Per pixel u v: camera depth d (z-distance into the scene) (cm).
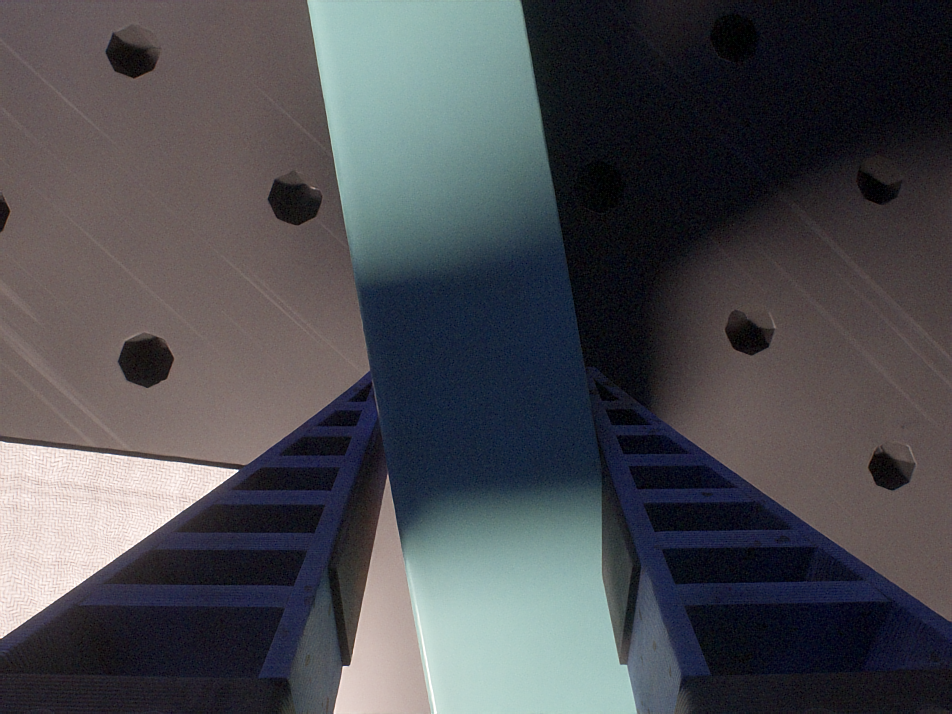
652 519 8.4
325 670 7.1
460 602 9.0
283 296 15.0
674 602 6.6
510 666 9.1
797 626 6.7
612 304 15.5
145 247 14.8
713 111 15.7
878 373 16.0
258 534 7.7
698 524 8.4
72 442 14.7
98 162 14.7
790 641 6.8
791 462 15.8
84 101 14.6
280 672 5.8
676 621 6.3
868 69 15.9
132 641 6.8
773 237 15.8
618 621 8.0
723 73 15.7
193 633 6.7
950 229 16.1
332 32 8.9
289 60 15.0
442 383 9.0
